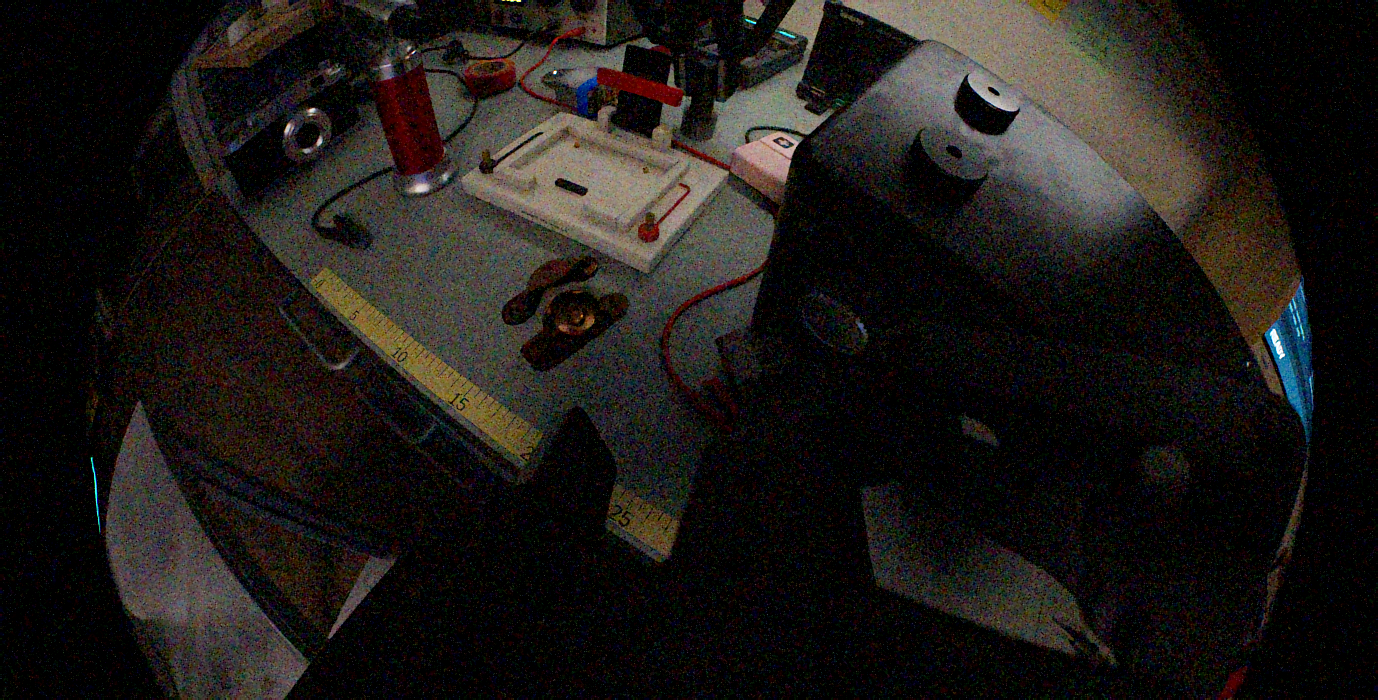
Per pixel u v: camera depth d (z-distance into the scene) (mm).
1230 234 248
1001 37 371
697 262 262
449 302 221
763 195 303
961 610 185
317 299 209
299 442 854
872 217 116
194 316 920
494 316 221
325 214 240
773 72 422
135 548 123
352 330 203
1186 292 111
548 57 387
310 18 248
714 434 210
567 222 241
